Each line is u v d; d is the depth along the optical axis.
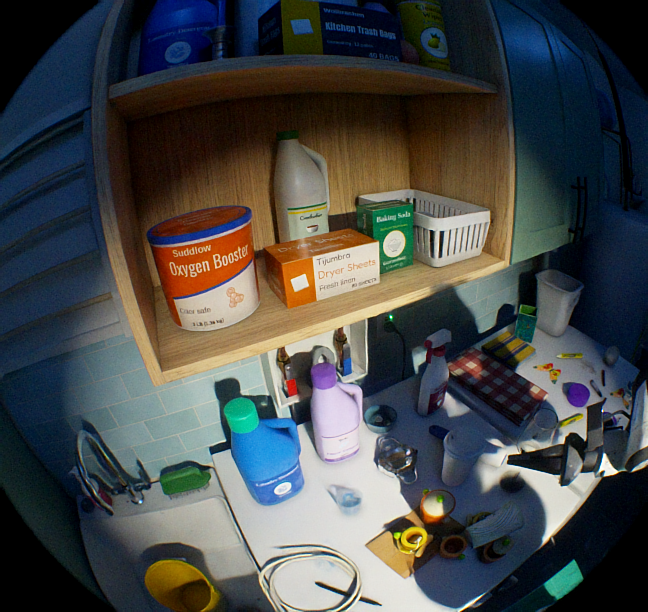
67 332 0.594
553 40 0.510
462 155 0.673
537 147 0.608
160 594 0.550
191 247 0.434
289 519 0.644
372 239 0.579
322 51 0.379
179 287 0.462
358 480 0.736
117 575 0.557
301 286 0.537
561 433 0.737
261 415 0.947
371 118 0.744
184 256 0.438
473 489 0.660
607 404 0.767
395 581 0.477
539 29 0.484
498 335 1.201
